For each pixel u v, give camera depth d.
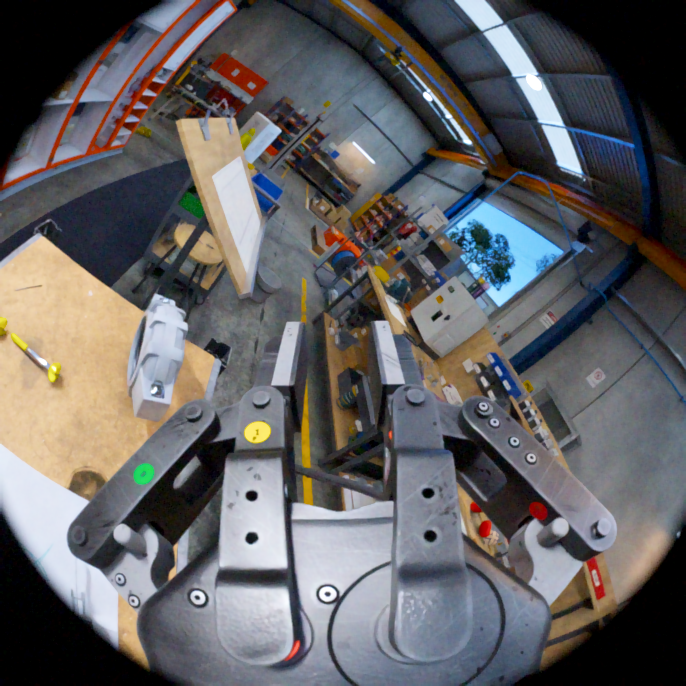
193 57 6.319
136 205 2.028
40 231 0.375
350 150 10.175
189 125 0.448
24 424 0.219
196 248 1.333
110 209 1.726
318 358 2.962
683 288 2.102
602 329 3.178
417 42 4.108
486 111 5.384
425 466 0.054
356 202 11.675
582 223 3.772
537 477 0.054
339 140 9.856
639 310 2.732
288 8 5.556
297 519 0.051
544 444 1.355
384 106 9.014
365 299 3.419
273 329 2.670
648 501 1.608
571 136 3.361
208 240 1.462
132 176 2.170
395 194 11.188
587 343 3.307
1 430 0.176
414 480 0.052
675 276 2.014
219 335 2.068
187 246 0.875
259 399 0.074
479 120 5.248
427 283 3.036
